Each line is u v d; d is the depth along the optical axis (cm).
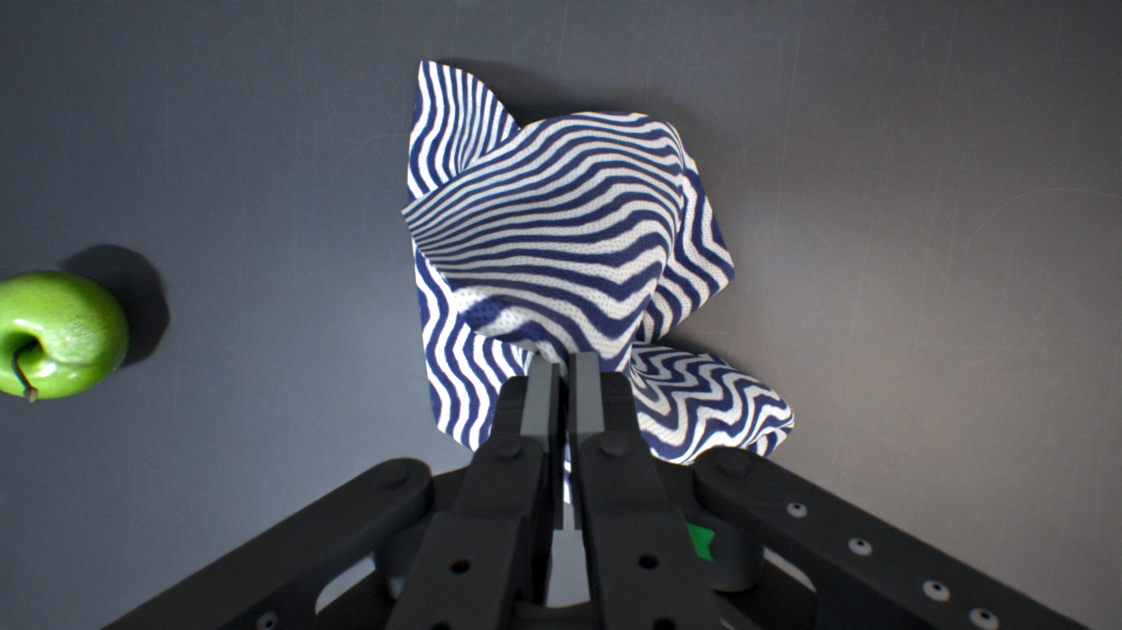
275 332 37.3
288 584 7.8
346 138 35.6
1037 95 31.8
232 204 36.7
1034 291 32.8
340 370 37.2
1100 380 33.0
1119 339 32.7
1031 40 31.6
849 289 33.8
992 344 33.3
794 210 33.6
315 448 37.9
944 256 33.1
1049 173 32.2
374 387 37.1
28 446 39.8
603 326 16.2
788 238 33.8
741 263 34.2
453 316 36.0
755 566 9.4
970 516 34.4
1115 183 31.9
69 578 40.6
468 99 30.5
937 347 33.6
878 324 33.8
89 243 37.9
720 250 33.4
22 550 40.7
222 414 38.2
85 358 32.9
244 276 37.1
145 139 36.8
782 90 33.0
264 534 8.6
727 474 9.2
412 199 35.5
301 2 35.0
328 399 37.4
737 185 33.7
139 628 7.2
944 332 33.5
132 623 7.3
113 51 36.4
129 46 36.3
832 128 33.0
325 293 36.7
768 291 34.2
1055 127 31.9
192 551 39.4
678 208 23.8
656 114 33.8
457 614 6.5
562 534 36.9
